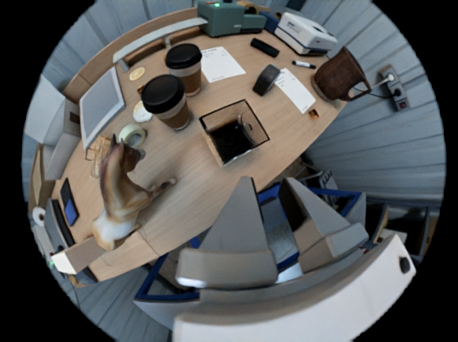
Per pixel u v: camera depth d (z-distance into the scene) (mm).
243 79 254
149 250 182
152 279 264
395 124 240
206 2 128
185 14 179
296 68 297
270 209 898
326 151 914
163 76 118
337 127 681
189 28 249
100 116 172
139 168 198
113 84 182
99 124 171
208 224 213
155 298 162
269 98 260
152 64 218
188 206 210
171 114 144
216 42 257
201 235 792
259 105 253
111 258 150
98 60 120
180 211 206
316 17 235
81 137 160
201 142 225
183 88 130
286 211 65
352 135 598
